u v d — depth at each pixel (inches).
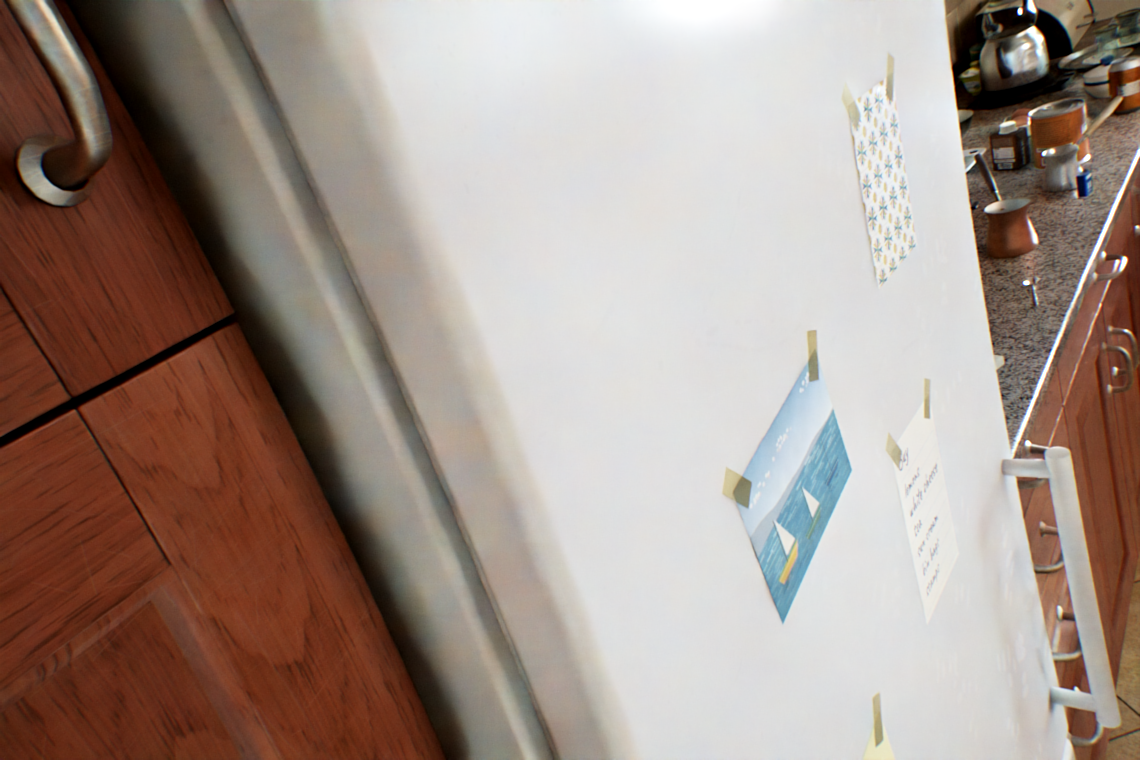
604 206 18.04
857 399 28.16
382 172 14.11
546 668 18.15
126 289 14.56
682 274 20.31
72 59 12.45
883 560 29.44
